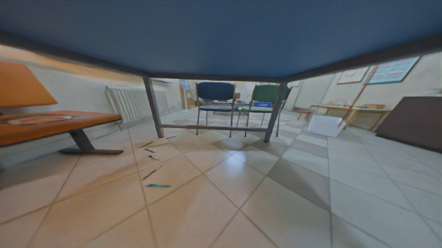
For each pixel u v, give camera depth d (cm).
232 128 105.5
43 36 31.9
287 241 35.6
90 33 29.1
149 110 166.3
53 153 78.7
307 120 229.6
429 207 49.2
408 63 143.0
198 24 23.6
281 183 59.6
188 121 186.2
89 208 43.1
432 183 64.2
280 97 90.5
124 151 85.1
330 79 246.8
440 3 16.4
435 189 59.8
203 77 84.5
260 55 39.8
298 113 340.4
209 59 46.6
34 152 71.6
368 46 30.1
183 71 73.8
